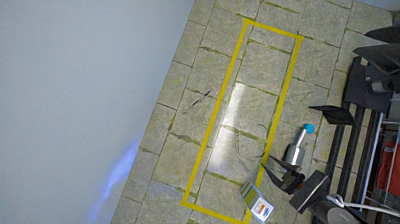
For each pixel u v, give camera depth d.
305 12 0.623
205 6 0.627
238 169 0.557
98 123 0.288
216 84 0.592
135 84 0.378
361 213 0.516
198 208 0.543
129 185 0.552
